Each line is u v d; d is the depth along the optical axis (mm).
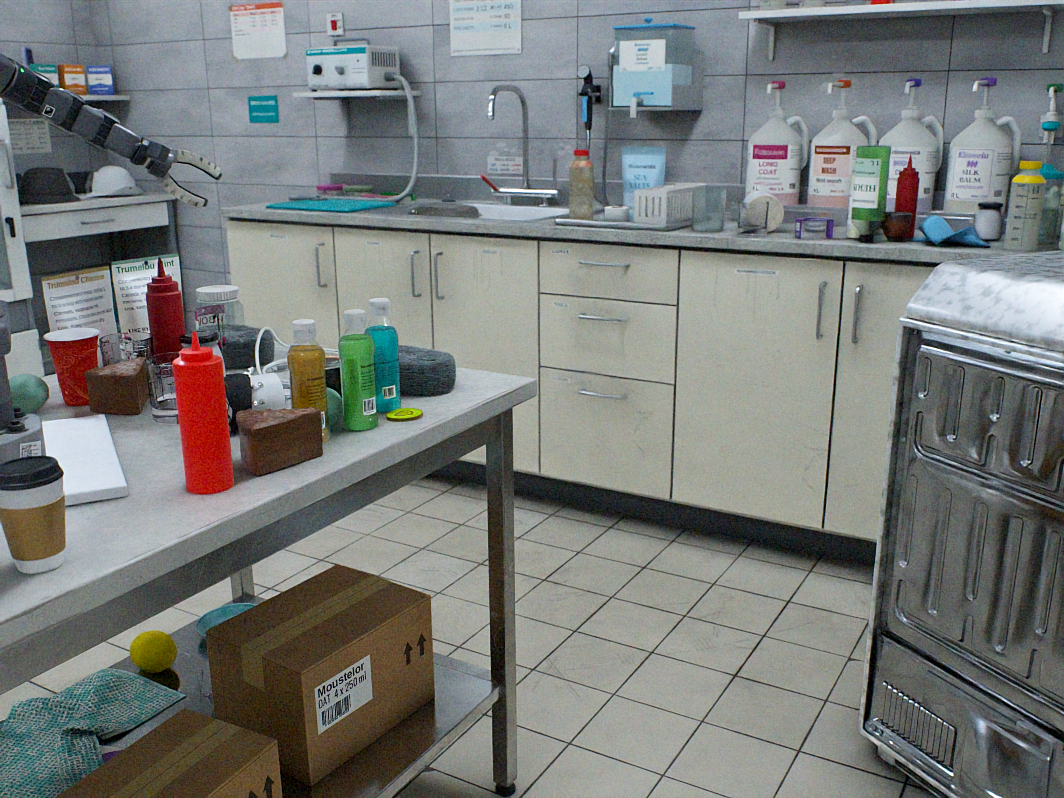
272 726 1553
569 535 3025
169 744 1409
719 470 2880
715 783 1908
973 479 1669
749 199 2787
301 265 3500
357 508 1373
